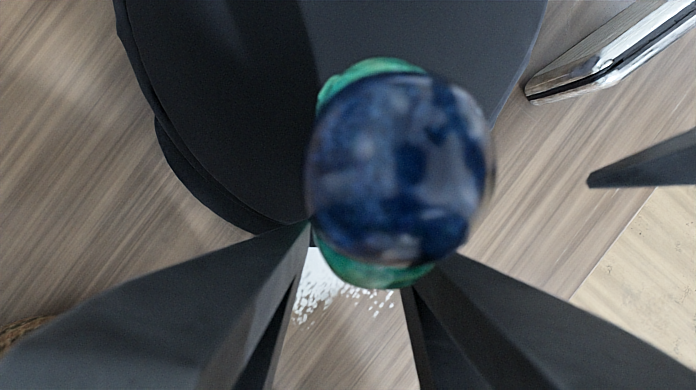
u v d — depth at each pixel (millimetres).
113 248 282
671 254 457
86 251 281
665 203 456
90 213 281
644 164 71
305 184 56
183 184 282
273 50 177
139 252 282
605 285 456
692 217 457
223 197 275
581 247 291
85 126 280
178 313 55
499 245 289
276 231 99
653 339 458
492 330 61
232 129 204
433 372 85
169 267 69
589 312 66
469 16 175
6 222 280
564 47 287
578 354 53
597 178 77
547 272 290
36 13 277
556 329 60
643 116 290
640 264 456
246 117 197
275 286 77
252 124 199
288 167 214
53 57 278
